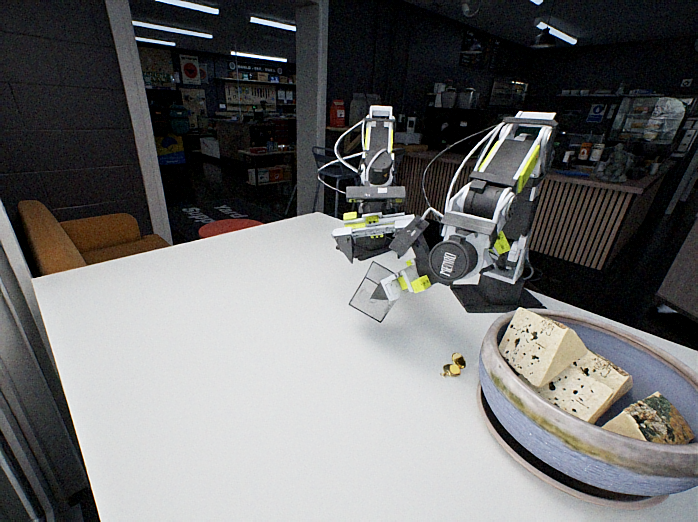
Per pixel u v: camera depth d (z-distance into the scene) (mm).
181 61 7718
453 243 492
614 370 507
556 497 443
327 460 474
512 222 756
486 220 506
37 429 1086
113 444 483
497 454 493
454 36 4179
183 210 4308
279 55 8086
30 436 1020
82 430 501
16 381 1003
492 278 841
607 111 5352
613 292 2816
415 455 486
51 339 680
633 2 3308
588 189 2678
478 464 478
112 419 519
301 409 551
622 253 3620
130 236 2256
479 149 3380
